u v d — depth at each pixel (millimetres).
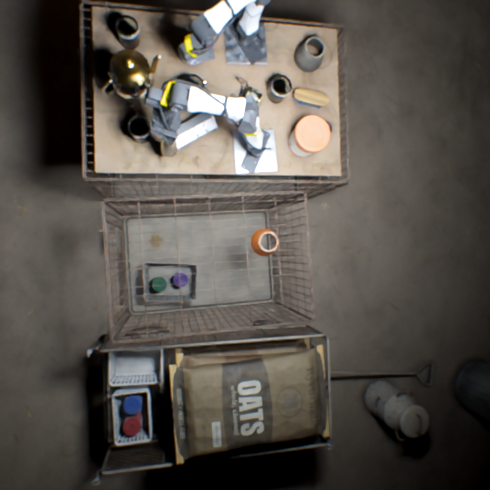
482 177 2888
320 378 1882
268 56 1758
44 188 2294
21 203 2268
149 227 2393
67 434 2292
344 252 2660
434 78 2824
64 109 2324
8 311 2243
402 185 2757
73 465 2295
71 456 2294
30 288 2268
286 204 2585
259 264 2525
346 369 2646
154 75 1657
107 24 1623
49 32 2316
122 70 1401
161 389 2066
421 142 2793
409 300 2750
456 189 2842
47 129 2303
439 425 2778
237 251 2498
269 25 1762
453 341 2813
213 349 2052
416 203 2776
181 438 1747
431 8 2830
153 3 2439
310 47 1799
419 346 2759
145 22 1654
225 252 2483
